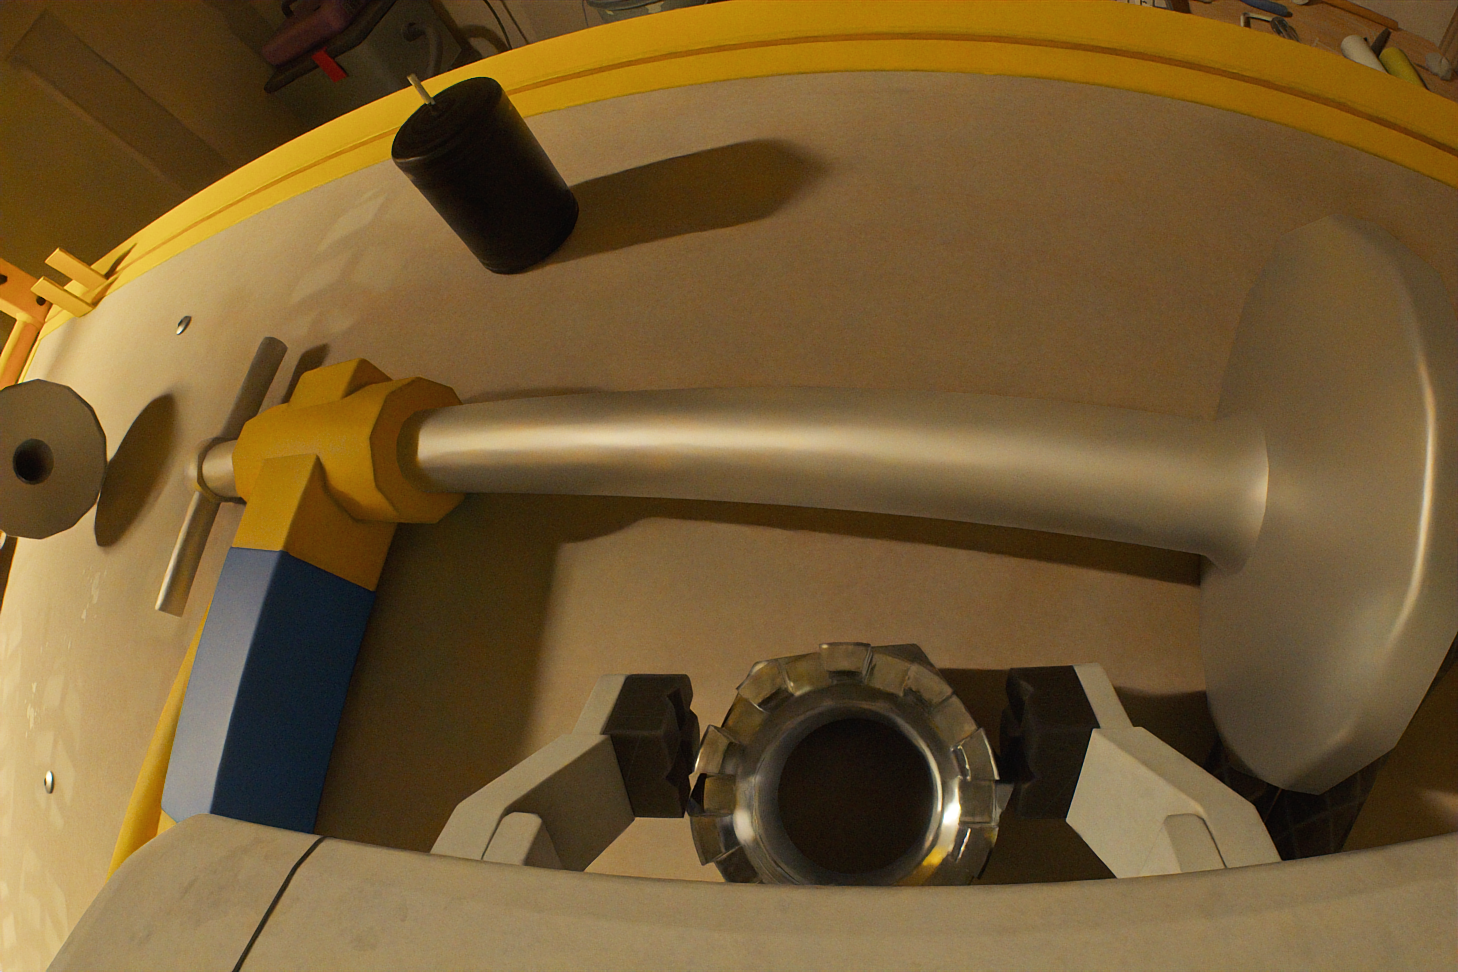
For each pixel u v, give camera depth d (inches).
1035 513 3.17
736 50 6.63
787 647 5.05
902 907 2.09
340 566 5.67
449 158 5.13
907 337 5.18
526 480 4.69
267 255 9.47
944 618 4.69
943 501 3.39
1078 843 4.06
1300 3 21.84
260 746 5.10
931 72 5.65
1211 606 3.34
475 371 6.75
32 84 30.05
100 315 13.22
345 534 5.66
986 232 5.10
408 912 2.38
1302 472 2.07
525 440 4.48
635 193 6.58
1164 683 4.03
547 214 6.27
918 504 3.49
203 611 7.78
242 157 55.91
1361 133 3.63
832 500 3.75
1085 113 4.94
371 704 6.34
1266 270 2.49
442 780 5.87
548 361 6.42
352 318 7.87
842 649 3.57
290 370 8.15
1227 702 3.05
